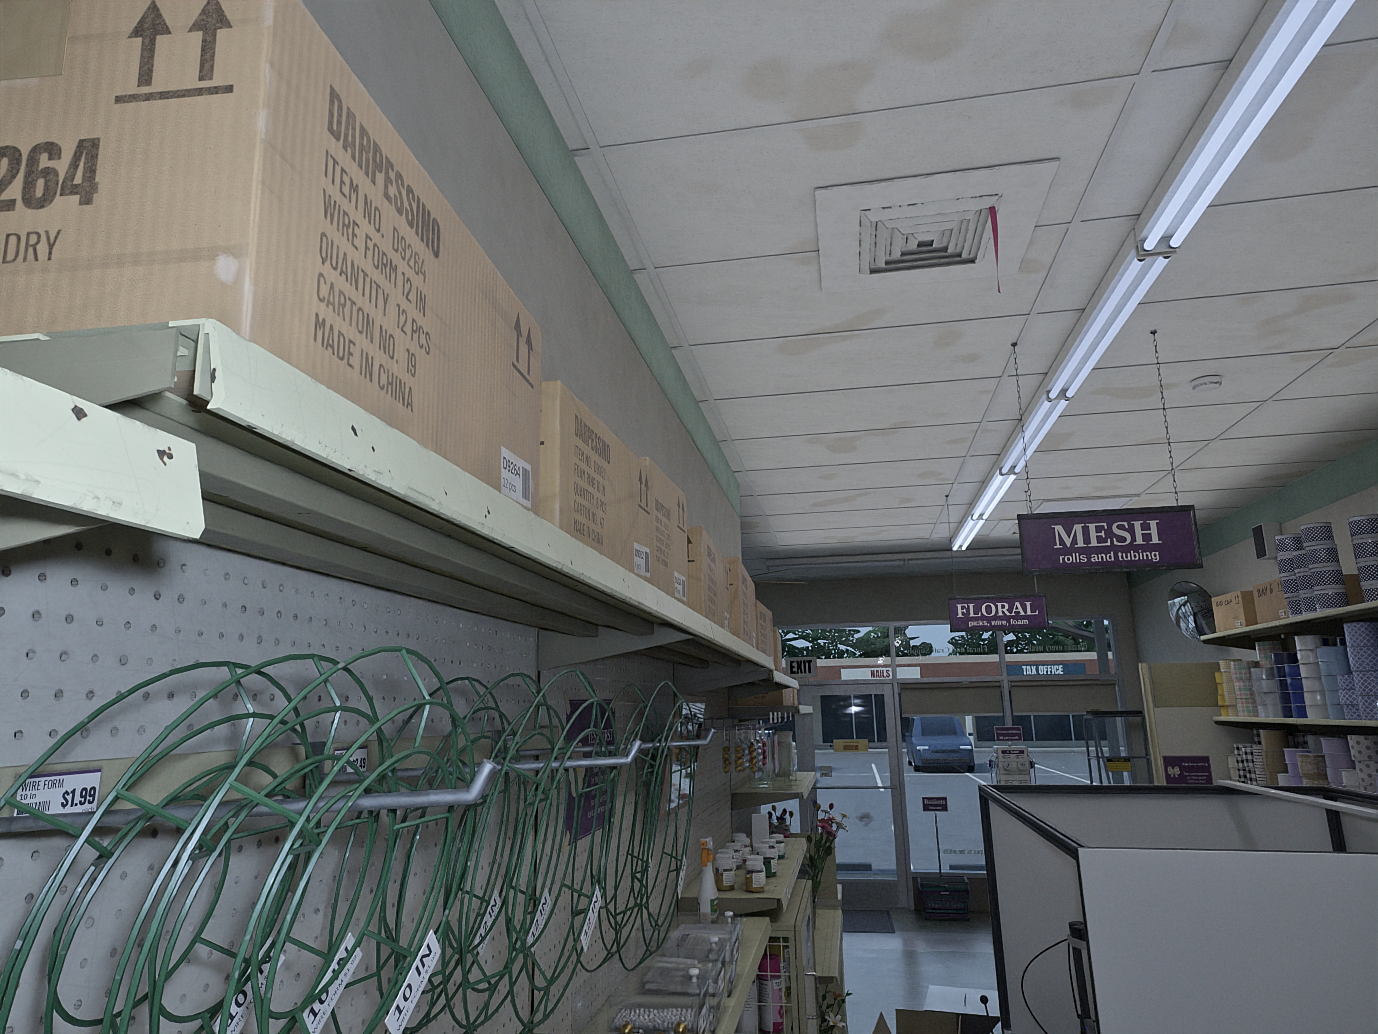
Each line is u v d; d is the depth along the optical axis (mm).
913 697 9141
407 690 1093
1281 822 3236
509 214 1732
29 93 434
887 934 7805
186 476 320
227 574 792
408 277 556
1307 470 5379
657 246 2630
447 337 612
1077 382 3548
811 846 4908
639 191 2353
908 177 2311
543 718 1563
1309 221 2598
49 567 619
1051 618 9041
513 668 1442
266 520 672
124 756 672
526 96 1875
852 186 2333
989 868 3341
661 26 1798
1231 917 1794
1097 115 2103
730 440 4510
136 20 435
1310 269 2884
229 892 773
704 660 2635
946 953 7186
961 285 2920
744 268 2773
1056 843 2076
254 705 816
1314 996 1745
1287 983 1757
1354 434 4673
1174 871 1827
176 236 407
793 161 2241
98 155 422
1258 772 5018
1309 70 1985
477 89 1611
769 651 3058
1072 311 3123
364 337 496
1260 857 1806
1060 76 1970
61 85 433
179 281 402
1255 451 4944
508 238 1719
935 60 1910
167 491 308
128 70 430
